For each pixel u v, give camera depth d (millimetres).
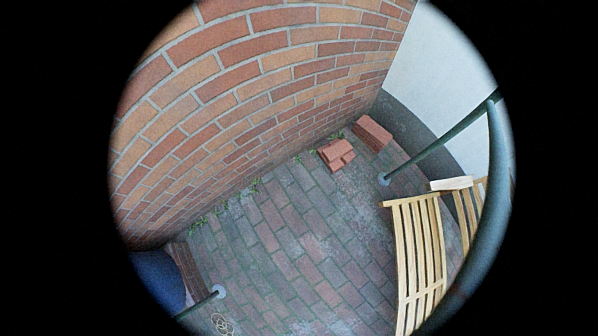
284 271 761
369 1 268
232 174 760
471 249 54
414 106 820
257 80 404
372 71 727
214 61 255
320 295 687
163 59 148
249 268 754
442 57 417
